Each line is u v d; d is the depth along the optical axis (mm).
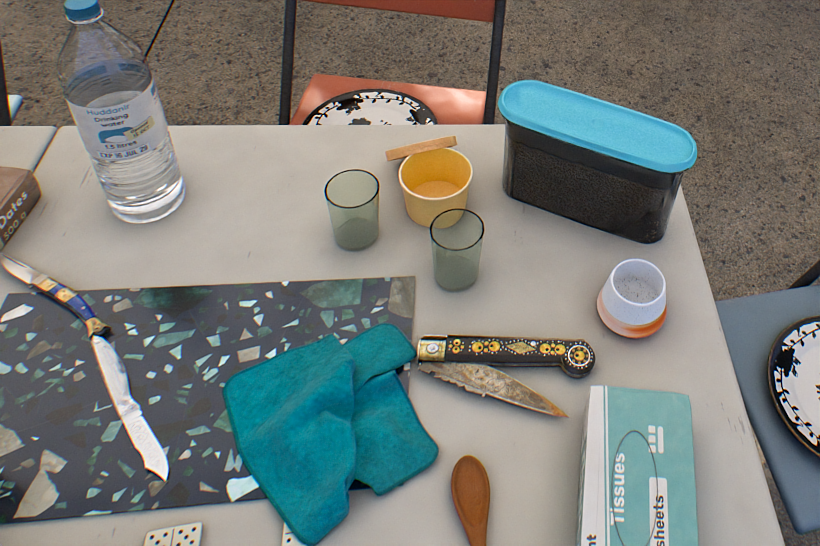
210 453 792
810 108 2574
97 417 803
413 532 765
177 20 2467
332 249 1007
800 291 1404
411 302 959
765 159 2350
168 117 2141
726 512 822
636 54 2671
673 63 2660
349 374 837
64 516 731
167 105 2175
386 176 1116
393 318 939
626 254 1068
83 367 841
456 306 968
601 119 1030
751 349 1296
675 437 814
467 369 892
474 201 1103
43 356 844
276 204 1051
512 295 992
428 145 1068
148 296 916
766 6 3034
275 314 921
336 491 751
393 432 819
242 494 767
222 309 917
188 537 728
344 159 1130
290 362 870
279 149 1128
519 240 1061
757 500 836
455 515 782
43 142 1078
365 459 797
